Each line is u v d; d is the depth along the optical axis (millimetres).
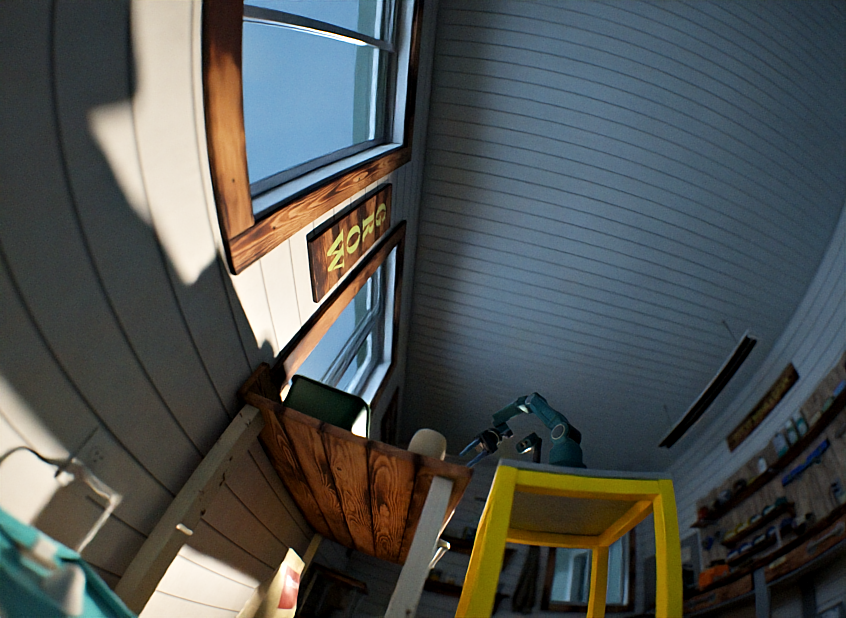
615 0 976
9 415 178
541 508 635
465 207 1874
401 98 1253
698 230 1453
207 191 480
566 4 1082
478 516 2778
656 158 1357
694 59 978
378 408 2118
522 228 1836
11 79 107
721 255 1458
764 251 1307
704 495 1828
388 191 1310
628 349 2027
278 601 430
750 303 1505
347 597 1843
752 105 941
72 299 277
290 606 455
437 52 1423
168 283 446
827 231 986
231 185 510
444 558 2423
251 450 769
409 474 619
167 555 381
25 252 198
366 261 1294
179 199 426
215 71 380
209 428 597
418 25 1075
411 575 423
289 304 839
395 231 1547
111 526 324
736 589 707
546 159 1580
